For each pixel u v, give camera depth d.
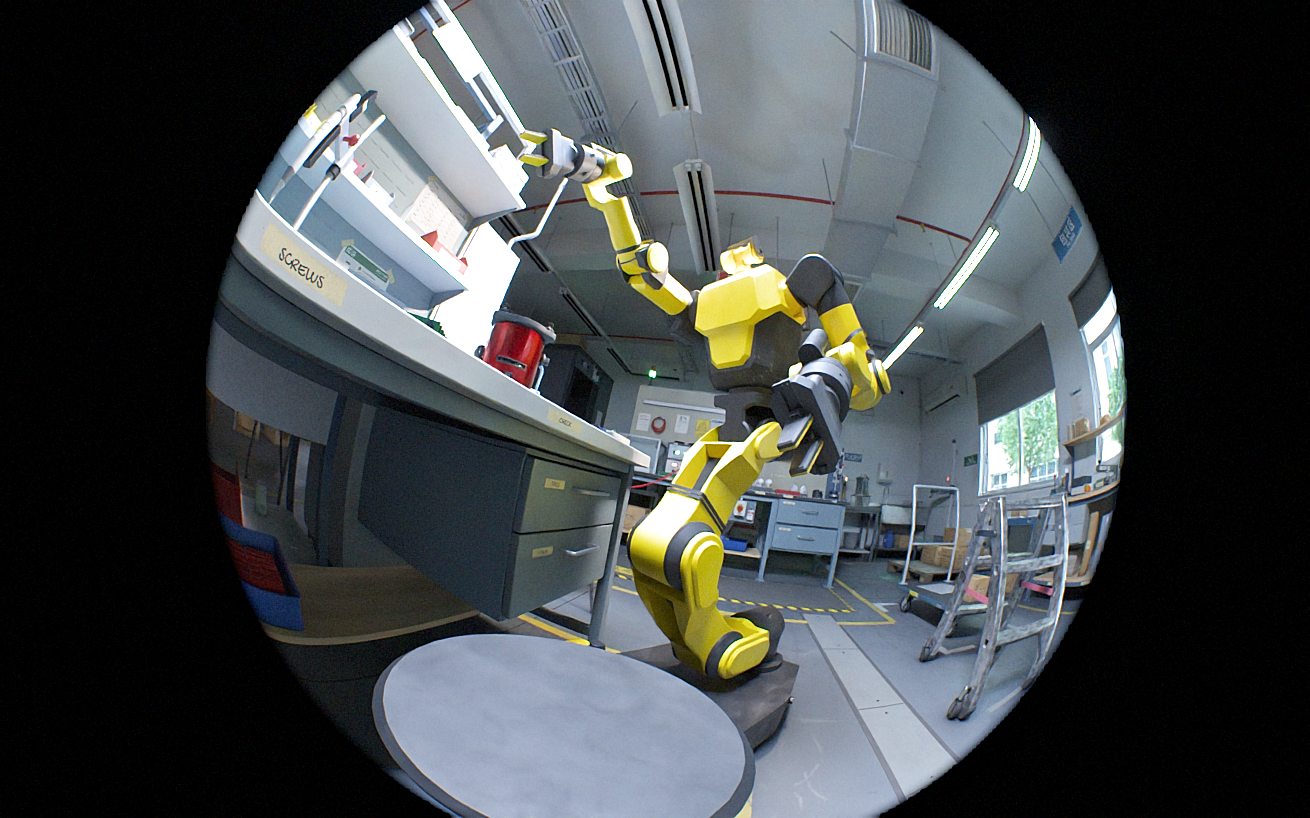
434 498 0.586
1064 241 0.701
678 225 3.238
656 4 0.724
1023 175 0.716
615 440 0.771
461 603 0.745
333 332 0.185
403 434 0.656
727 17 1.016
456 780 0.056
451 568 0.535
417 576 0.778
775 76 1.420
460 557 0.538
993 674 0.458
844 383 0.401
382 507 0.617
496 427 0.438
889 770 0.263
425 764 0.055
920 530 4.262
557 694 0.193
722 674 0.617
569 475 0.691
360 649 0.435
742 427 0.792
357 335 0.194
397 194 0.640
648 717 0.188
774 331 0.764
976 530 0.848
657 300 0.919
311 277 0.127
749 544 5.100
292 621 0.183
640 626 1.364
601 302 5.175
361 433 0.768
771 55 1.254
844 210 1.740
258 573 0.156
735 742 0.159
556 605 1.385
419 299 0.853
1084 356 1.061
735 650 0.648
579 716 0.170
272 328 0.115
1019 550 1.772
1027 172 0.652
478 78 1.470
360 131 0.389
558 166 0.542
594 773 0.109
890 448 4.998
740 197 2.690
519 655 0.239
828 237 2.169
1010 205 1.358
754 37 1.140
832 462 0.360
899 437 5.005
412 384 0.289
